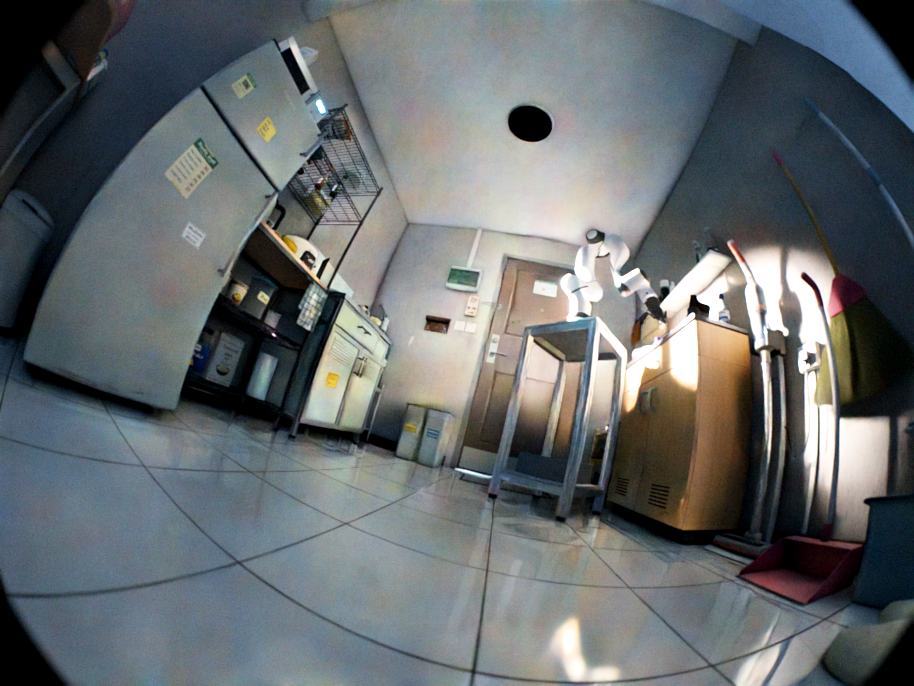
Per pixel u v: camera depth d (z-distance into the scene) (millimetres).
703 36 568
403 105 1663
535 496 1494
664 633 222
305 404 1316
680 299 1491
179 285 533
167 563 144
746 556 453
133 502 186
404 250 2953
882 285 205
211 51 480
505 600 345
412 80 1444
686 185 1491
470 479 1745
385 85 1494
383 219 2562
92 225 234
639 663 168
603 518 1146
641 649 196
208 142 457
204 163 478
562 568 507
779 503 509
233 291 935
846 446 305
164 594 105
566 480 1039
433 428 1992
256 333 1426
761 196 749
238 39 552
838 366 363
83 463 152
